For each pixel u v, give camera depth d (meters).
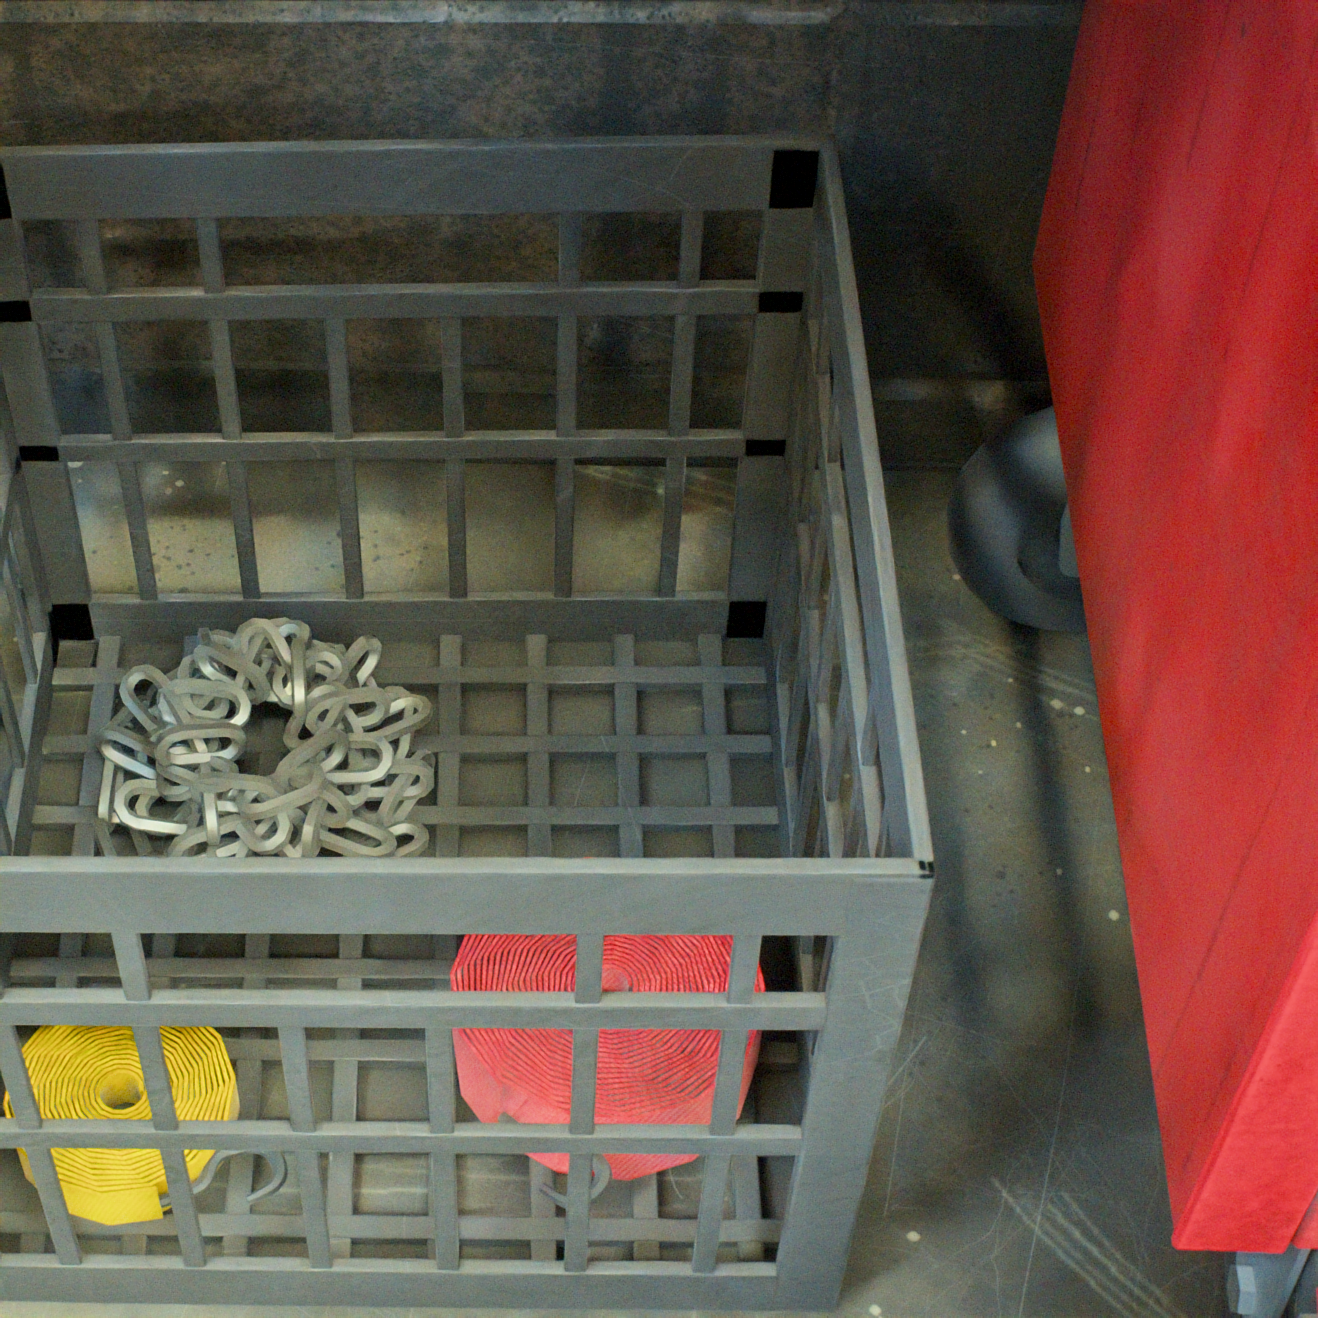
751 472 1.037
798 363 0.977
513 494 1.187
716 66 1.010
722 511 1.173
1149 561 0.820
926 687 1.100
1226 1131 0.708
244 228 1.095
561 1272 0.900
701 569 1.151
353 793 1.029
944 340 1.115
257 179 0.929
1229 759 0.715
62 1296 0.930
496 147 0.913
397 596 1.110
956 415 1.148
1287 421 0.664
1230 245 0.726
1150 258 0.828
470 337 1.134
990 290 1.090
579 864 0.708
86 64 1.032
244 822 1.016
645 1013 0.762
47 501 1.068
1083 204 0.940
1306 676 0.642
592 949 0.738
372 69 1.024
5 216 0.947
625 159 0.914
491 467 1.199
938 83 1.008
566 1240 0.882
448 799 1.066
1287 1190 0.730
